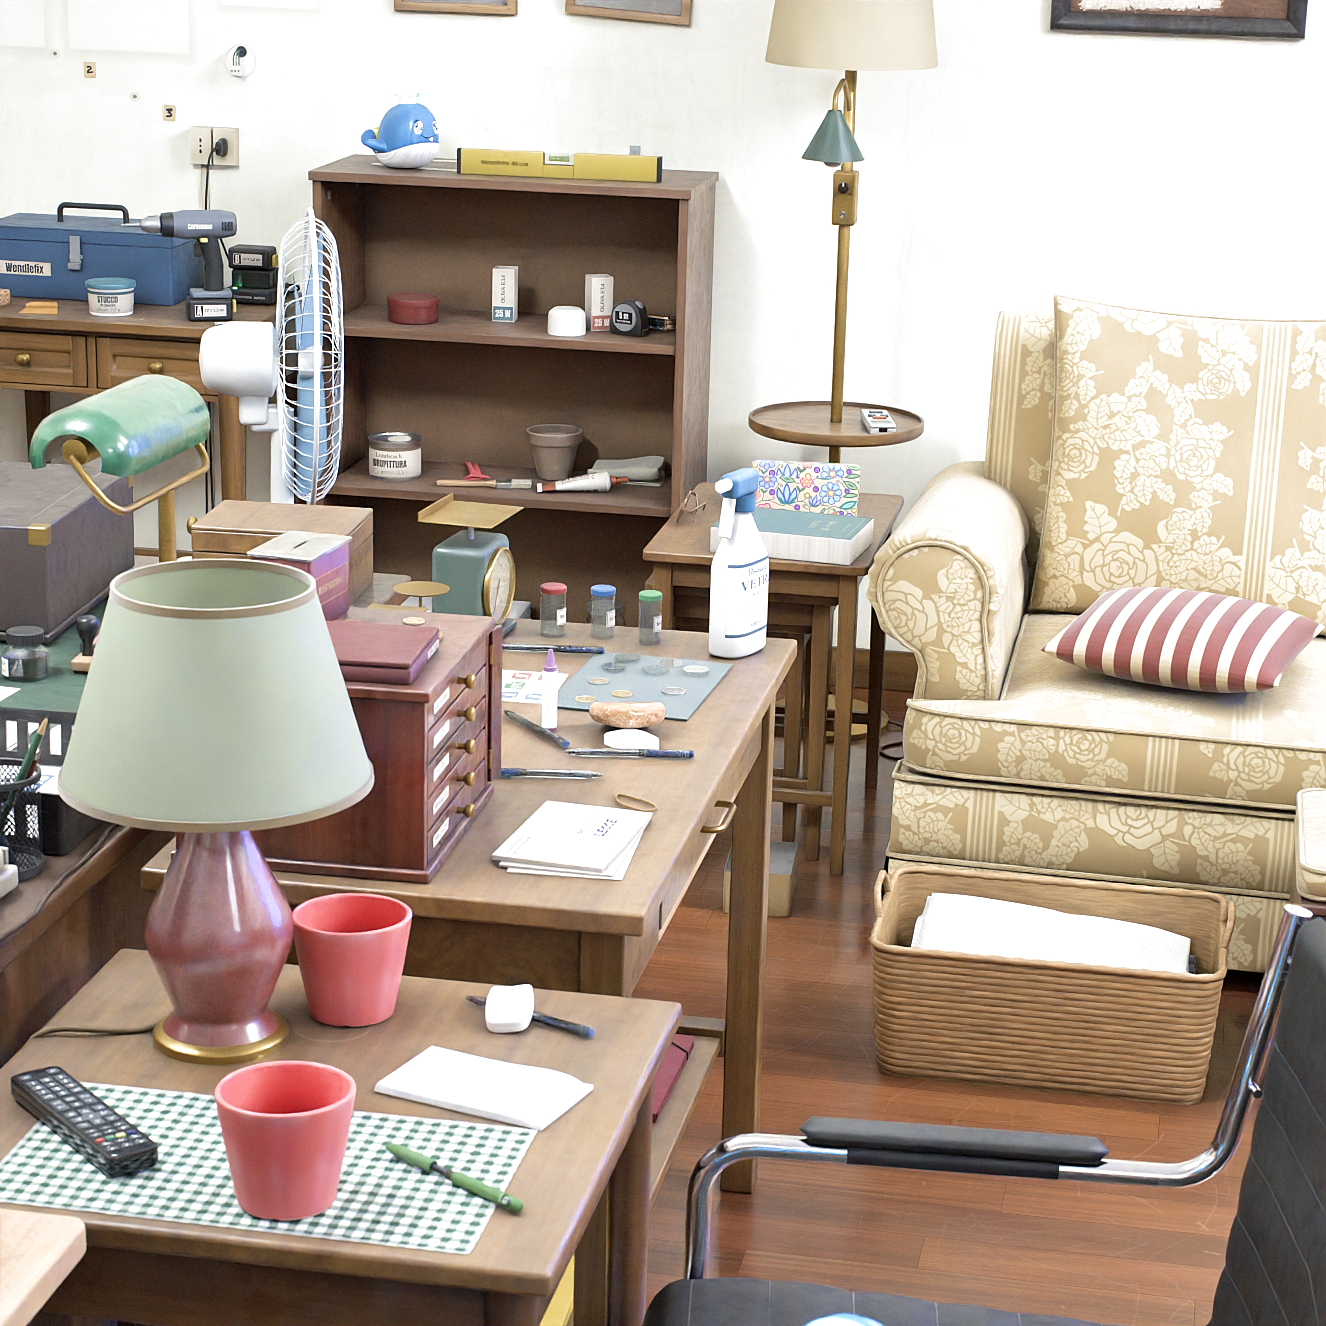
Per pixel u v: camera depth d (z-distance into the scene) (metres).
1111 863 4.603
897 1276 3.690
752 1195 3.895
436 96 5.995
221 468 5.792
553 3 5.901
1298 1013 2.543
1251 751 4.506
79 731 2.523
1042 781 4.582
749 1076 3.853
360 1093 2.547
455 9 5.922
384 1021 2.698
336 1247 2.276
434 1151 2.439
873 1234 3.797
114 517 3.772
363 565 3.828
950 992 4.206
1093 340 5.083
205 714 2.457
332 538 3.057
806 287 5.958
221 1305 2.338
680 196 5.616
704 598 5.050
